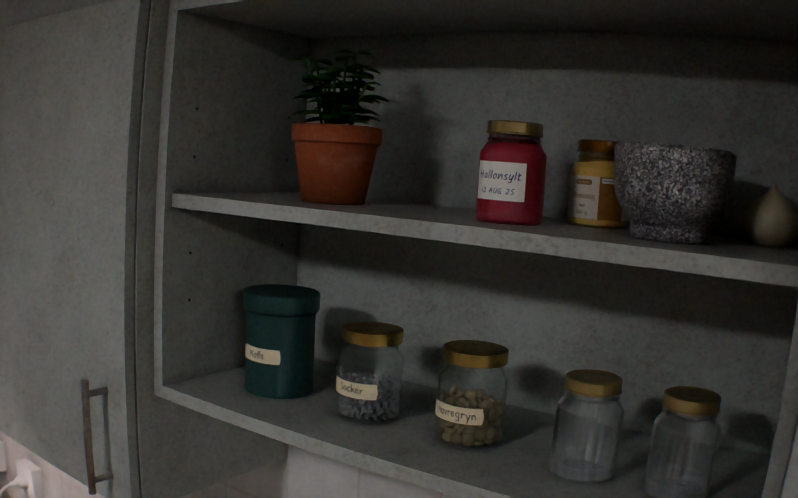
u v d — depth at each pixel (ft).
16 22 3.807
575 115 3.222
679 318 3.035
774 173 2.781
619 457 2.842
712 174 2.322
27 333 3.727
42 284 3.598
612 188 2.852
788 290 2.777
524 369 3.427
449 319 3.617
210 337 3.600
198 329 3.528
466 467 2.705
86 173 3.322
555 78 3.257
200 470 3.703
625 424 3.183
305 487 4.226
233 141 3.580
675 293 3.039
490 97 3.430
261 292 3.377
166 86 3.227
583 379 2.625
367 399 3.081
